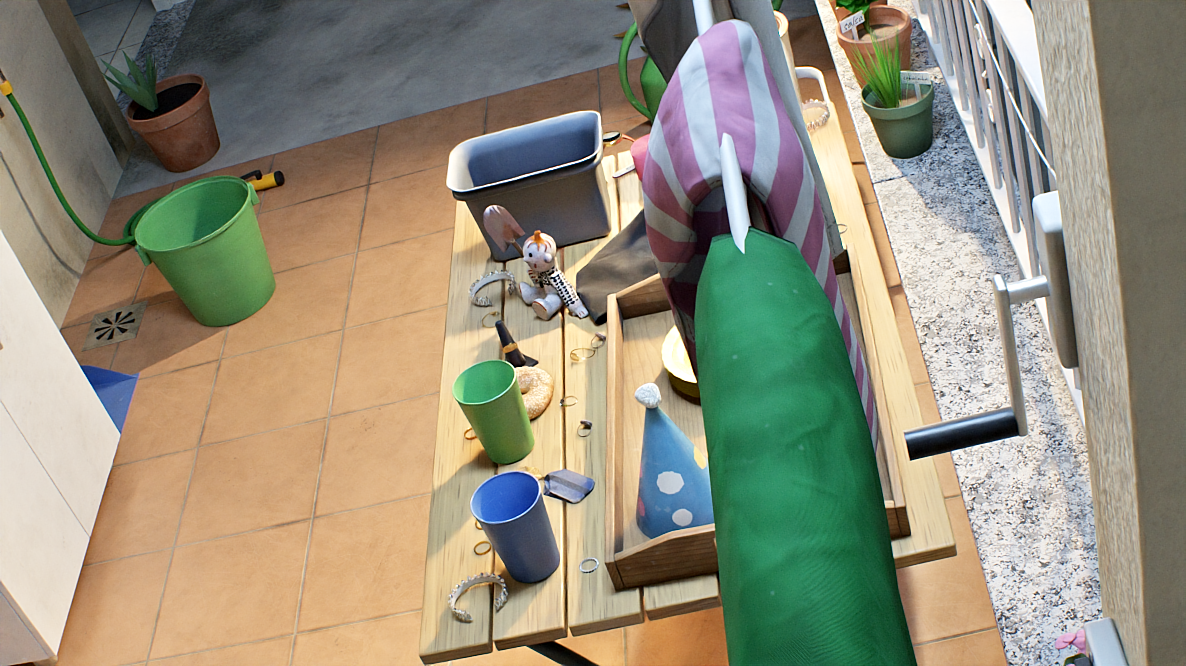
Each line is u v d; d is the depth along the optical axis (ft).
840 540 0.867
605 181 7.235
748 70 1.289
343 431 10.654
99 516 10.667
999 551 6.246
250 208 11.828
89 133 14.145
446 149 13.247
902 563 5.243
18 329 9.917
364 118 14.110
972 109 7.732
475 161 7.240
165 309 12.532
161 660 9.386
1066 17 2.509
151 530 10.392
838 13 9.649
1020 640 5.874
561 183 6.936
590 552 5.640
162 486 10.734
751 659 0.812
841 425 0.956
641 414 6.098
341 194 13.156
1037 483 6.467
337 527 9.909
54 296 12.801
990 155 7.455
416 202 12.711
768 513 0.885
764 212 1.189
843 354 1.037
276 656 9.158
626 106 12.978
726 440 0.948
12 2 13.099
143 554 10.219
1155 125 2.428
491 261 7.253
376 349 11.286
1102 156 2.505
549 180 6.878
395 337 11.336
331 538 9.843
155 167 14.571
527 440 6.110
